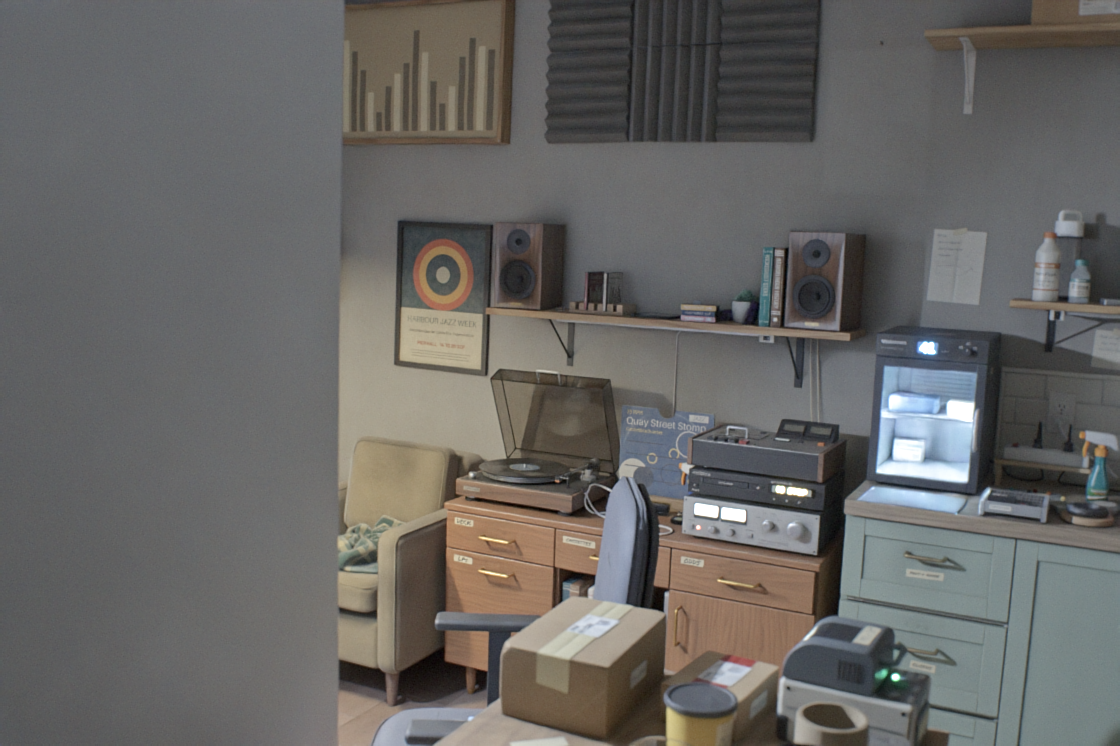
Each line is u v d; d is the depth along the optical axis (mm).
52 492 971
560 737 1450
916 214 3184
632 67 3541
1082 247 2989
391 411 4123
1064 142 2982
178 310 1087
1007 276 3087
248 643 1223
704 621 3128
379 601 3379
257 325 1191
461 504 3482
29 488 949
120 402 1032
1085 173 2966
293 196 1224
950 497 2834
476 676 3752
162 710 1114
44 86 925
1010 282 3085
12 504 935
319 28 1235
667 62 3445
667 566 3164
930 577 2728
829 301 3102
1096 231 2968
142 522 1069
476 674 3769
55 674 990
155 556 1088
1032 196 3034
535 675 1479
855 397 3322
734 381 3493
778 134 3307
